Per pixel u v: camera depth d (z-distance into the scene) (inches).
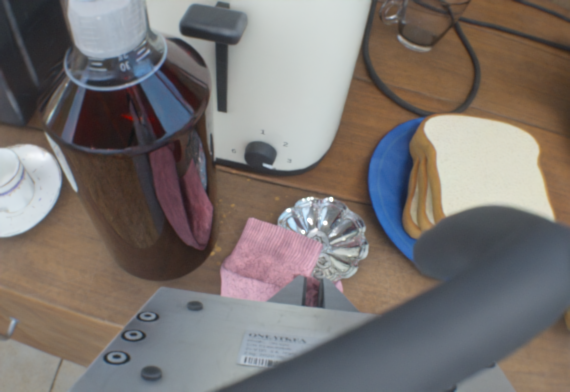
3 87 13.08
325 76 11.71
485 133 14.77
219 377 4.95
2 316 27.32
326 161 16.13
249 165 14.17
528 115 18.69
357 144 16.69
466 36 21.15
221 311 6.67
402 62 19.43
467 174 13.72
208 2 10.08
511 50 21.10
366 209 15.25
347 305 8.78
